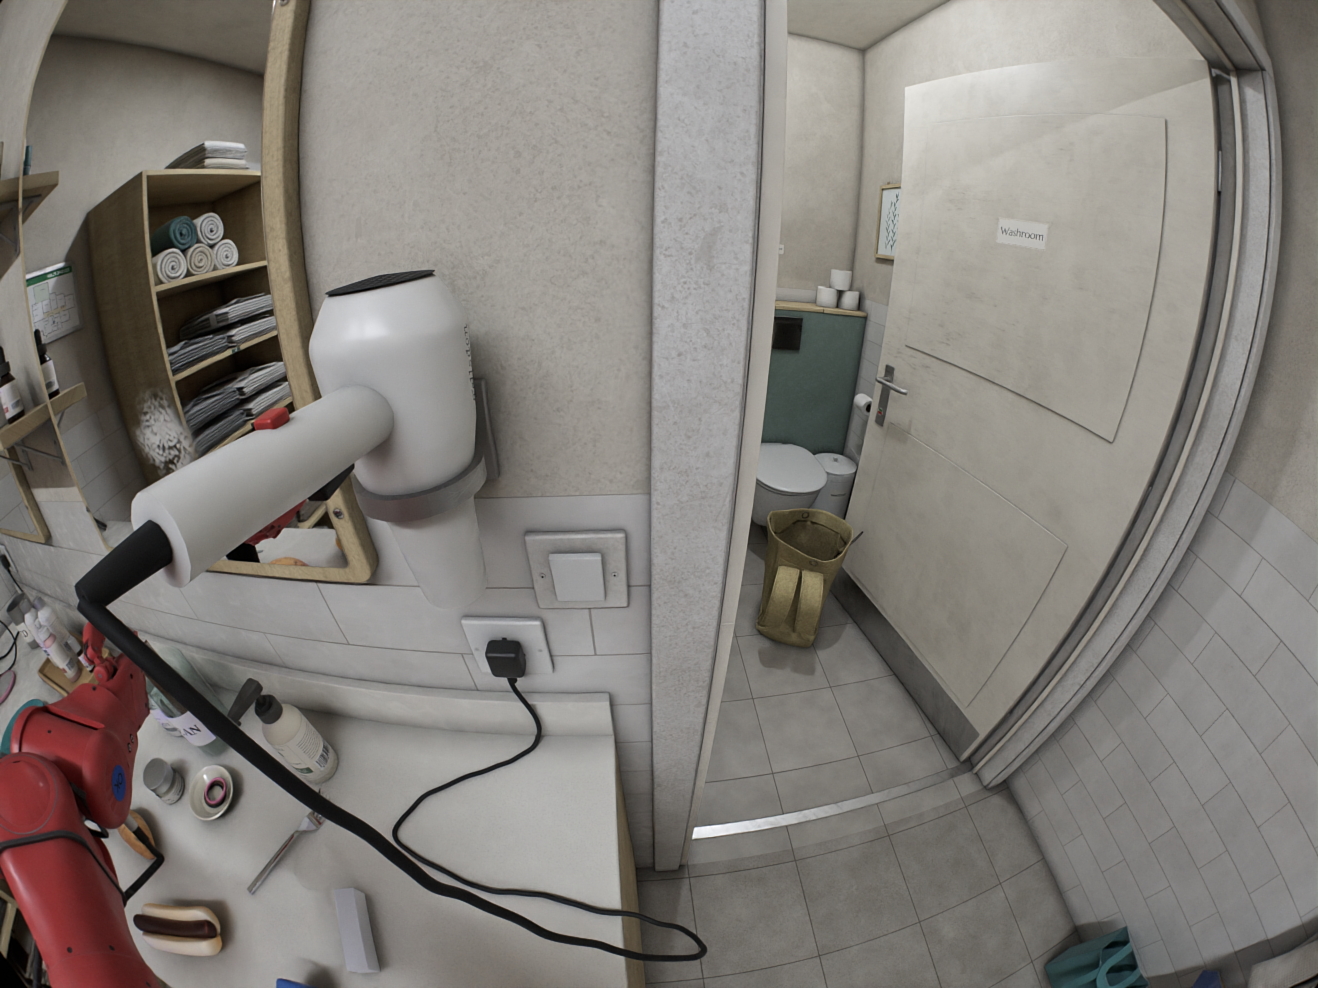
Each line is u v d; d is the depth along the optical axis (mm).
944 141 949
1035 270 814
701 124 226
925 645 1358
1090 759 744
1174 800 432
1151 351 569
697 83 212
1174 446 565
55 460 243
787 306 2028
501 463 340
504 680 470
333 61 171
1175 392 528
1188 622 545
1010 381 965
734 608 441
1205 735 416
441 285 204
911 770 1166
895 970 609
